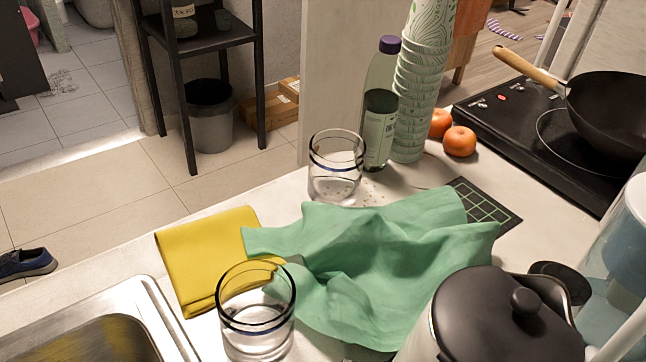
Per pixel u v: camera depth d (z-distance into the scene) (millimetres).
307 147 2072
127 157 2113
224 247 673
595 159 826
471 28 2420
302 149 2059
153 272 642
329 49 1812
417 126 799
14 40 2196
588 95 902
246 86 2428
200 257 655
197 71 2202
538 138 863
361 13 1805
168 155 2142
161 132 2219
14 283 1591
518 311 353
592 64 1113
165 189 1976
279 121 2333
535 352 344
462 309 369
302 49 1759
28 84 2343
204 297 606
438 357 344
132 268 645
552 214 780
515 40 3329
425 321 384
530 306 351
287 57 2483
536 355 343
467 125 920
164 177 2031
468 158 878
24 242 1722
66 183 1964
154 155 2136
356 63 1951
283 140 2283
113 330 606
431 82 747
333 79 1922
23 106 2351
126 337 618
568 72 1175
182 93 1776
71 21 3094
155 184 1995
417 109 775
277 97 2401
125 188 1965
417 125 799
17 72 2281
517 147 848
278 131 2335
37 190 1923
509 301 360
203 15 1928
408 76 746
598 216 783
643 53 1018
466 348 345
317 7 1660
